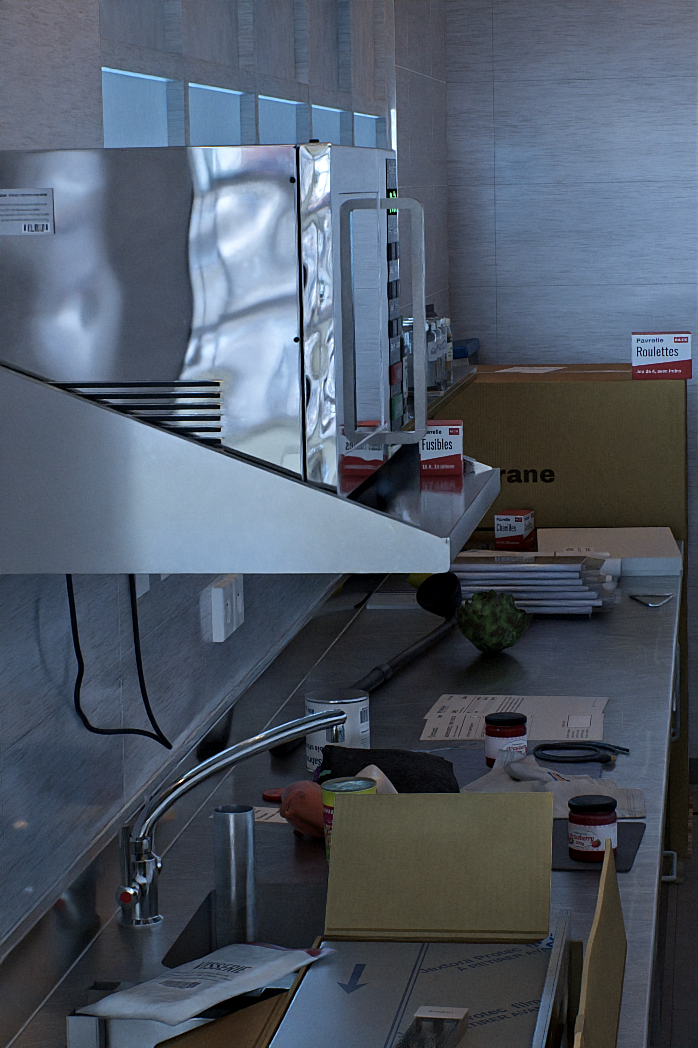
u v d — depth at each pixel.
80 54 3.344
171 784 3.389
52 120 3.200
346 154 2.710
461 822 2.993
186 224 2.627
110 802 3.493
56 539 2.660
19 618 3.038
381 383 3.004
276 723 4.619
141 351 2.648
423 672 5.071
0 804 2.954
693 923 6.617
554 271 7.997
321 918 3.556
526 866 2.957
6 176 2.644
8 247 2.653
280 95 5.034
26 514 2.661
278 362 2.632
